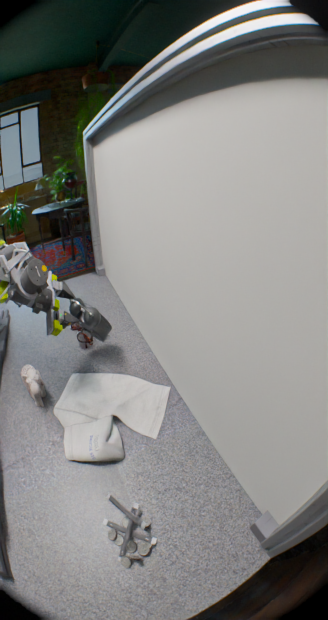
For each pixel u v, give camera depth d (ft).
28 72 9.726
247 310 0.985
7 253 1.479
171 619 0.603
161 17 6.945
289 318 0.771
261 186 0.748
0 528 0.868
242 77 0.629
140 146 1.594
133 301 2.647
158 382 2.068
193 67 0.778
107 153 2.434
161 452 1.531
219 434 1.437
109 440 1.485
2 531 0.870
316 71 0.363
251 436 1.109
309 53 0.343
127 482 1.348
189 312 1.489
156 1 4.599
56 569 0.795
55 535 0.986
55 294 1.875
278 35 0.370
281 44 0.402
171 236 1.487
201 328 1.392
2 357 2.224
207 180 1.023
